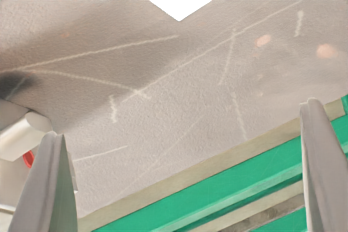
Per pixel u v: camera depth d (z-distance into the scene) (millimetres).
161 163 389
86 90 317
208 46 319
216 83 344
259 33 323
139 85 326
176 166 397
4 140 286
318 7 321
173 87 336
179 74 329
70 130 337
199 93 346
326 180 128
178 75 329
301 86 370
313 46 345
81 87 314
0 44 277
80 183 379
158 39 304
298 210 2283
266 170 1891
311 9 321
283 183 2472
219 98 355
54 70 299
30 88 304
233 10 304
